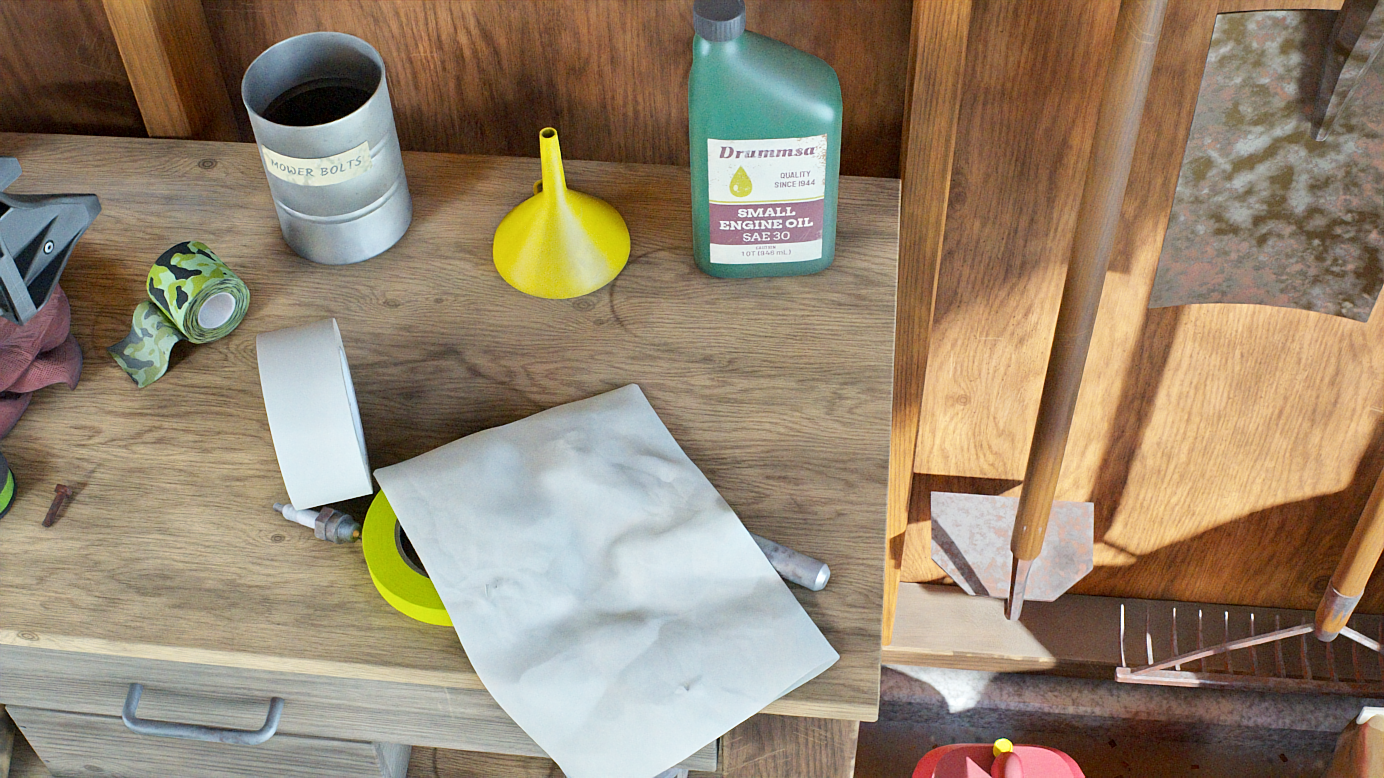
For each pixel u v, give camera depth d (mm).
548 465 1140
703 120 1153
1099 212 1217
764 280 1273
